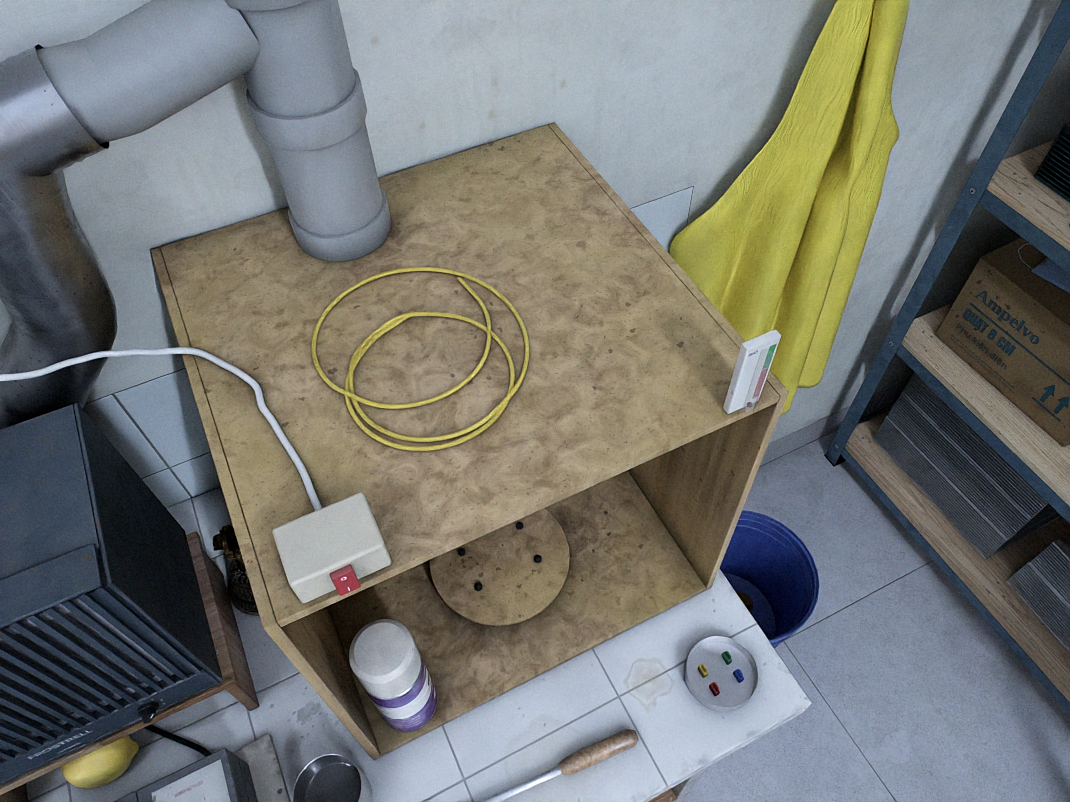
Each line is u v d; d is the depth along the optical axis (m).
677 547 1.037
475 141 0.891
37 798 0.888
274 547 0.599
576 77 0.890
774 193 1.158
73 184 0.725
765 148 1.074
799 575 1.664
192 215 0.801
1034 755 1.628
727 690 0.936
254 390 0.683
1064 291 1.411
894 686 1.714
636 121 0.979
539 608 0.969
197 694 0.842
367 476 0.635
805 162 1.105
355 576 0.563
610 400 0.674
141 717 0.816
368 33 0.746
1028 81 1.192
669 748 0.902
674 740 0.907
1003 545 1.792
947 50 1.153
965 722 1.668
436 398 0.675
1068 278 1.424
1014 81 1.289
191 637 0.789
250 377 0.690
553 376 0.690
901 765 1.622
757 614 1.812
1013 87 1.300
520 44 0.827
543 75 0.868
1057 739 1.646
